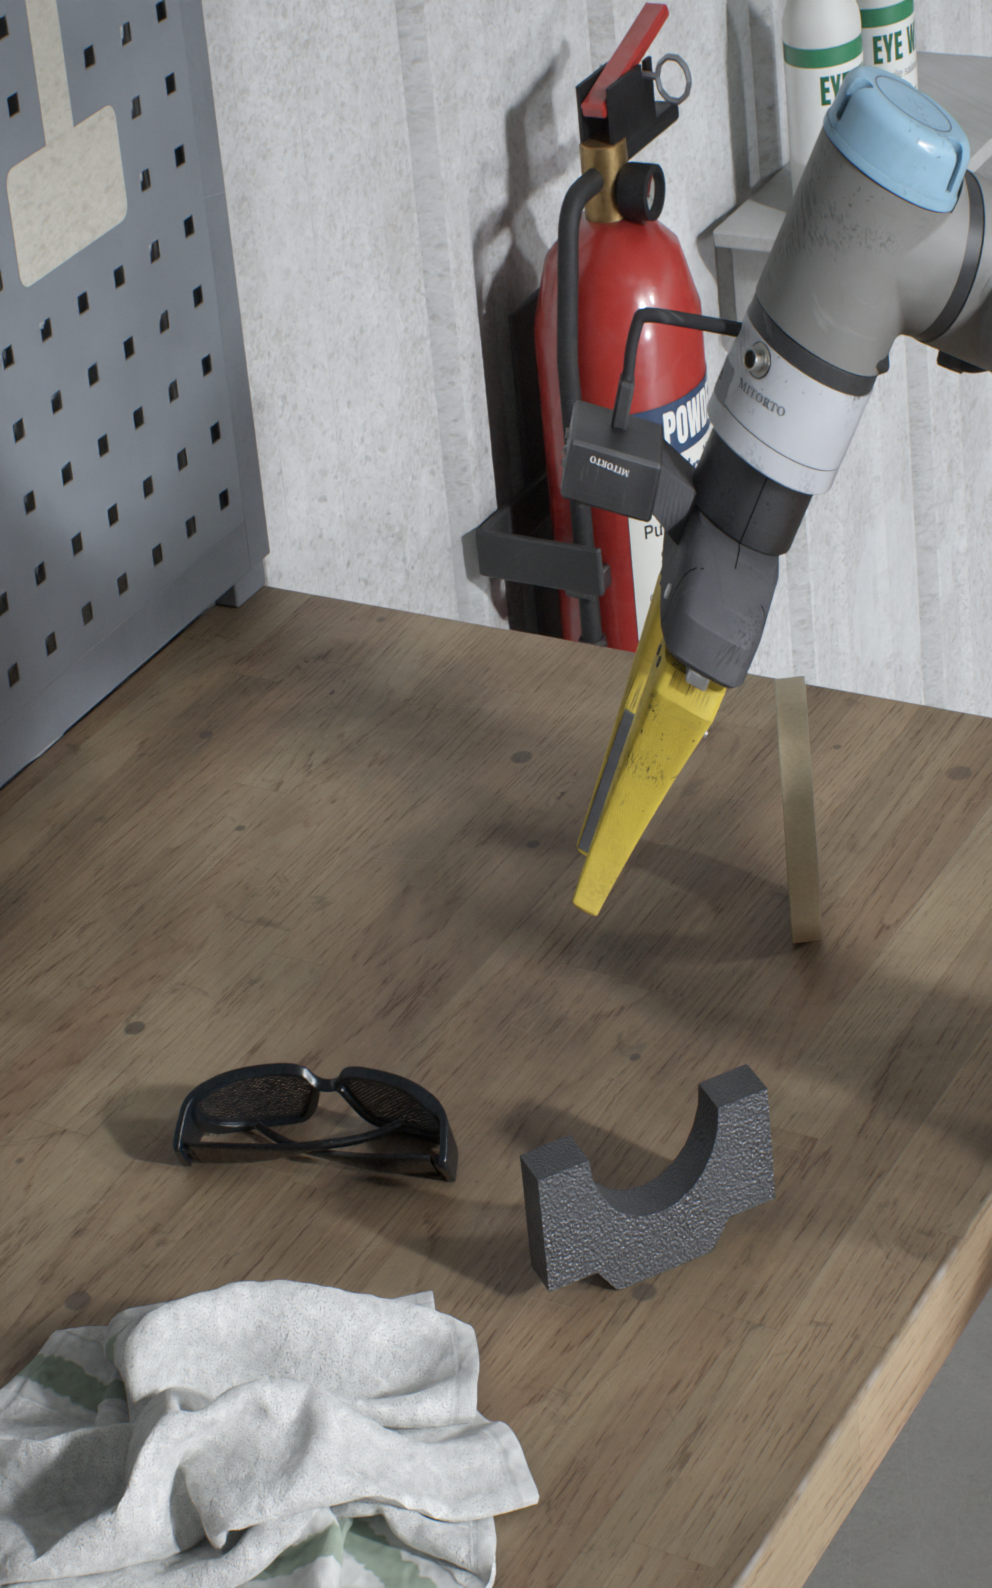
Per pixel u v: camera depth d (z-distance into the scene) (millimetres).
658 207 2582
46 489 2150
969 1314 1704
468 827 2074
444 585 2658
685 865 2006
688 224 2912
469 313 2607
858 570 3288
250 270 2362
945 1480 3076
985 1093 1784
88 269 2161
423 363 2598
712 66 2921
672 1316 1670
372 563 2569
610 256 2571
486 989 1927
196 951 2000
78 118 2136
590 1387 1635
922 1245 1689
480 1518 1559
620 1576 1526
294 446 2466
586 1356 1654
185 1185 1812
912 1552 3007
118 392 2201
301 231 2431
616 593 2642
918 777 2051
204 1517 1536
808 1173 1748
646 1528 1549
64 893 2074
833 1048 1835
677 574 1526
